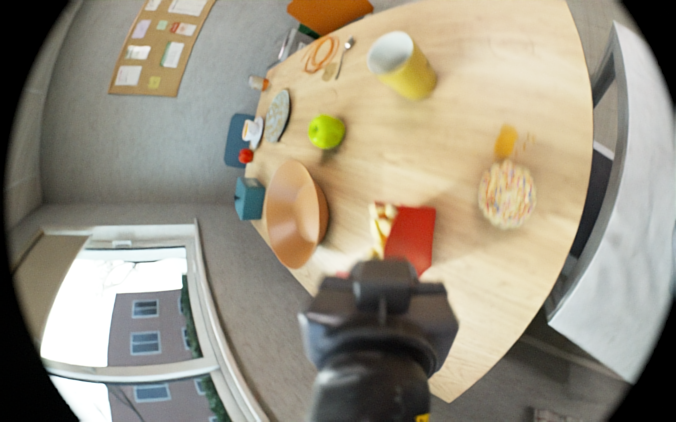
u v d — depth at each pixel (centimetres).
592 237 11.8
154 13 44.3
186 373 29.7
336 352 7.9
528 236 17.3
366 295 9.6
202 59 95.5
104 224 53.5
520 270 17.7
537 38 11.6
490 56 18.5
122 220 66.9
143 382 17.3
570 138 12.2
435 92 26.3
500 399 25.6
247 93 133.6
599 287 8.0
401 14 28.5
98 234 48.9
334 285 12.8
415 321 8.7
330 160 44.8
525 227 17.7
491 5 14.9
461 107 23.6
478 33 18.7
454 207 25.3
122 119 67.0
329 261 45.1
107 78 42.9
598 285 8.3
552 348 37.5
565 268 38.3
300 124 55.1
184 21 67.3
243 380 29.2
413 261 22.0
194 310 54.3
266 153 74.0
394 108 32.2
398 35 20.7
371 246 36.3
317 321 9.4
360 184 38.3
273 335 49.6
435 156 27.3
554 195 14.7
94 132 49.9
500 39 16.4
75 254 26.0
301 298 71.1
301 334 53.3
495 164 20.8
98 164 59.7
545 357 35.2
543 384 22.6
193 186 127.5
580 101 9.7
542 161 15.8
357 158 38.8
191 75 95.4
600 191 24.4
